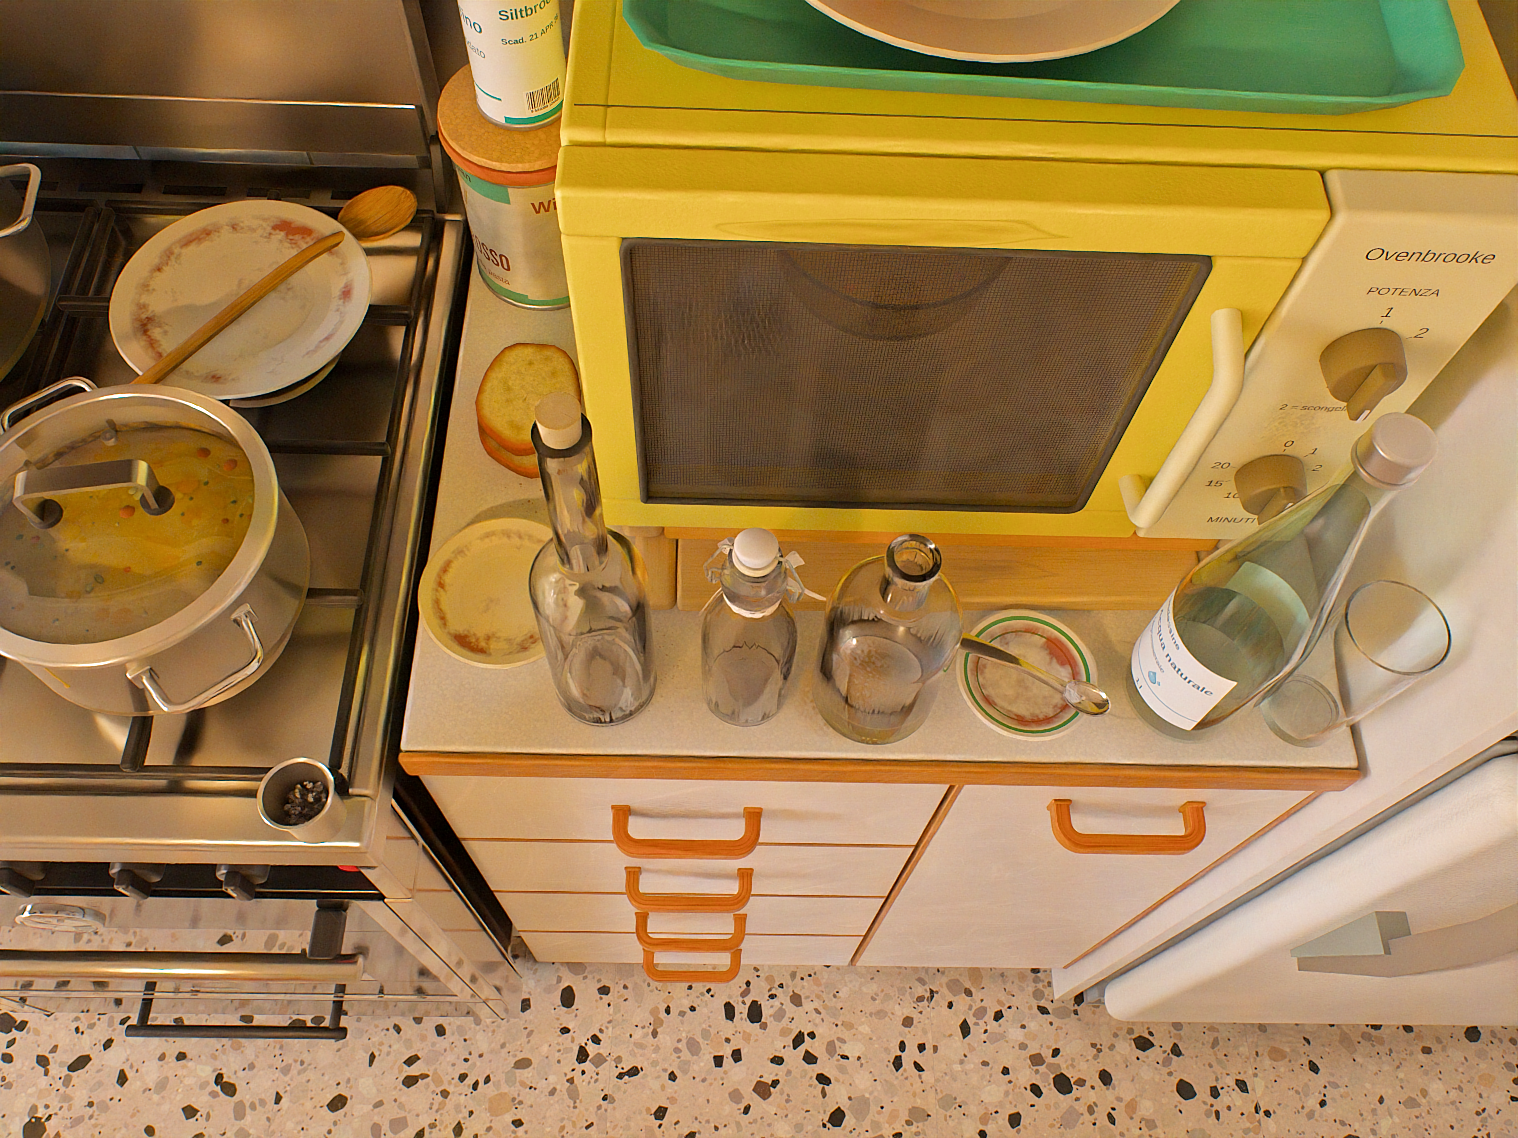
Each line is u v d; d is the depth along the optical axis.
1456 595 0.739
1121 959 1.332
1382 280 0.606
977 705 0.820
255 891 0.929
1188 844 0.882
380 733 0.825
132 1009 1.425
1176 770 0.822
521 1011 1.545
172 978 0.926
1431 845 0.816
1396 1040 1.568
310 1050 1.514
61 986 1.285
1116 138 0.581
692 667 0.844
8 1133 1.459
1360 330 0.637
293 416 0.954
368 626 0.873
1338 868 0.932
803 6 0.612
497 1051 1.522
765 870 1.082
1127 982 1.395
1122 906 1.197
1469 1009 1.366
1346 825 0.878
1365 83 0.601
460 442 0.923
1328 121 0.592
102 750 0.823
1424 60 0.596
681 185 0.561
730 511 0.807
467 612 0.847
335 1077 1.501
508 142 0.851
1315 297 0.617
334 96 0.974
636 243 0.584
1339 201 0.573
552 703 0.828
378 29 0.918
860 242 0.585
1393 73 0.605
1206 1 0.625
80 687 0.742
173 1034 1.355
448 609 0.847
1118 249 0.588
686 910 1.061
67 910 0.964
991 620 0.850
